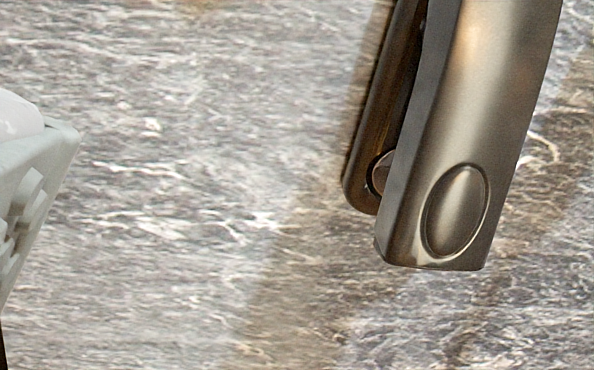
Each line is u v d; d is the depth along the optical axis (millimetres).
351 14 428
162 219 468
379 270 490
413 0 416
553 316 511
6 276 84
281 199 467
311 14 427
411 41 423
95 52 427
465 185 407
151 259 477
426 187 408
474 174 406
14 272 86
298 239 478
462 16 385
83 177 454
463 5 384
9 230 82
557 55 444
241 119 447
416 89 408
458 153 403
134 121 443
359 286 494
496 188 411
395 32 423
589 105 457
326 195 468
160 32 425
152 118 443
